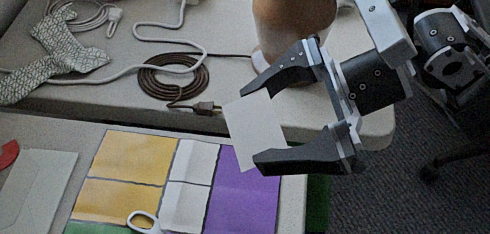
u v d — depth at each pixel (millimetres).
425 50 518
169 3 1247
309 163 540
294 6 957
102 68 1079
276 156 531
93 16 1187
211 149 946
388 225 1774
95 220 833
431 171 1870
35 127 960
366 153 1987
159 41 1145
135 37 1153
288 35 985
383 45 470
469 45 509
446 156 1853
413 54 474
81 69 1055
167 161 920
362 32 1212
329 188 1589
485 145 563
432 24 526
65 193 866
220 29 1190
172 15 1216
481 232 1776
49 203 845
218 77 1080
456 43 505
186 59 1107
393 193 1866
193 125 1021
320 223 1487
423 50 521
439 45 509
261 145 563
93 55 1083
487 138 557
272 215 854
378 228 1764
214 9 1241
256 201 871
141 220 838
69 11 1196
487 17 1508
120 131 964
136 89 1042
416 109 2165
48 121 972
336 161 502
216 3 1258
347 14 1257
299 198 885
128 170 904
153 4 1241
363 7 507
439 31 518
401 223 1782
